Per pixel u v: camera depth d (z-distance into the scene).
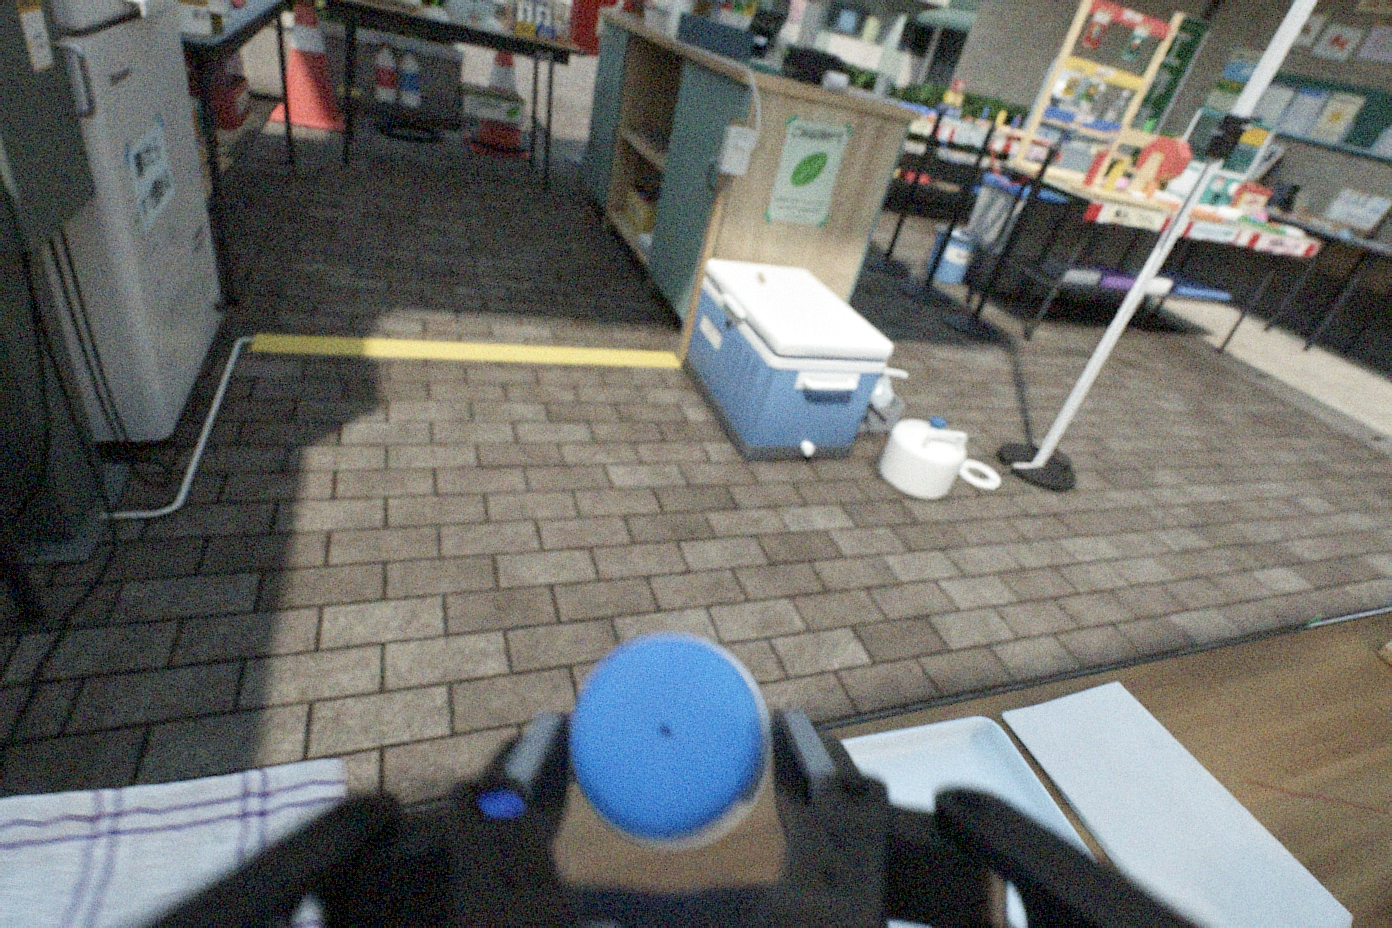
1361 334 4.749
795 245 2.299
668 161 2.531
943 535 1.851
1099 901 0.088
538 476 1.672
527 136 4.789
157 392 1.376
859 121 2.129
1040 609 1.678
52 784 0.905
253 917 0.084
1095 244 4.141
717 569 1.543
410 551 1.380
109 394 1.257
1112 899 0.089
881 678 1.379
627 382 2.165
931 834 0.114
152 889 0.243
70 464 1.201
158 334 1.367
